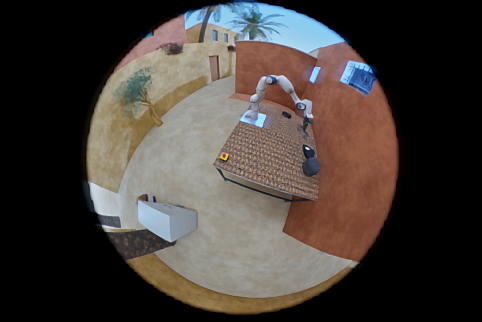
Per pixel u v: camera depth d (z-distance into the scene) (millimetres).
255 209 1371
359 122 303
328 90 821
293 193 757
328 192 670
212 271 645
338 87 521
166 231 495
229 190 1509
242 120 1172
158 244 470
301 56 1051
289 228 1037
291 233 913
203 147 1899
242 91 3260
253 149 970
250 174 837
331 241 266
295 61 1330
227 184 1558
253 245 1038
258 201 1440
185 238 966
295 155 969
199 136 2047
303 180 823
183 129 2167
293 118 1349
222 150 944
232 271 697
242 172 842
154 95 1692
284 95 2716
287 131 1156
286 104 3022
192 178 1555
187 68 2224
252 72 2328
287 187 786
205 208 1320
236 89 3246
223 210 1335
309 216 794
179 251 767
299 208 1101
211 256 857
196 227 1115
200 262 733
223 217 1275
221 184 1550
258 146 993
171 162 1671
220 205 1372
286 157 947
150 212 545
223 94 3284
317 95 1276
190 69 2412
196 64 2453
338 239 210
